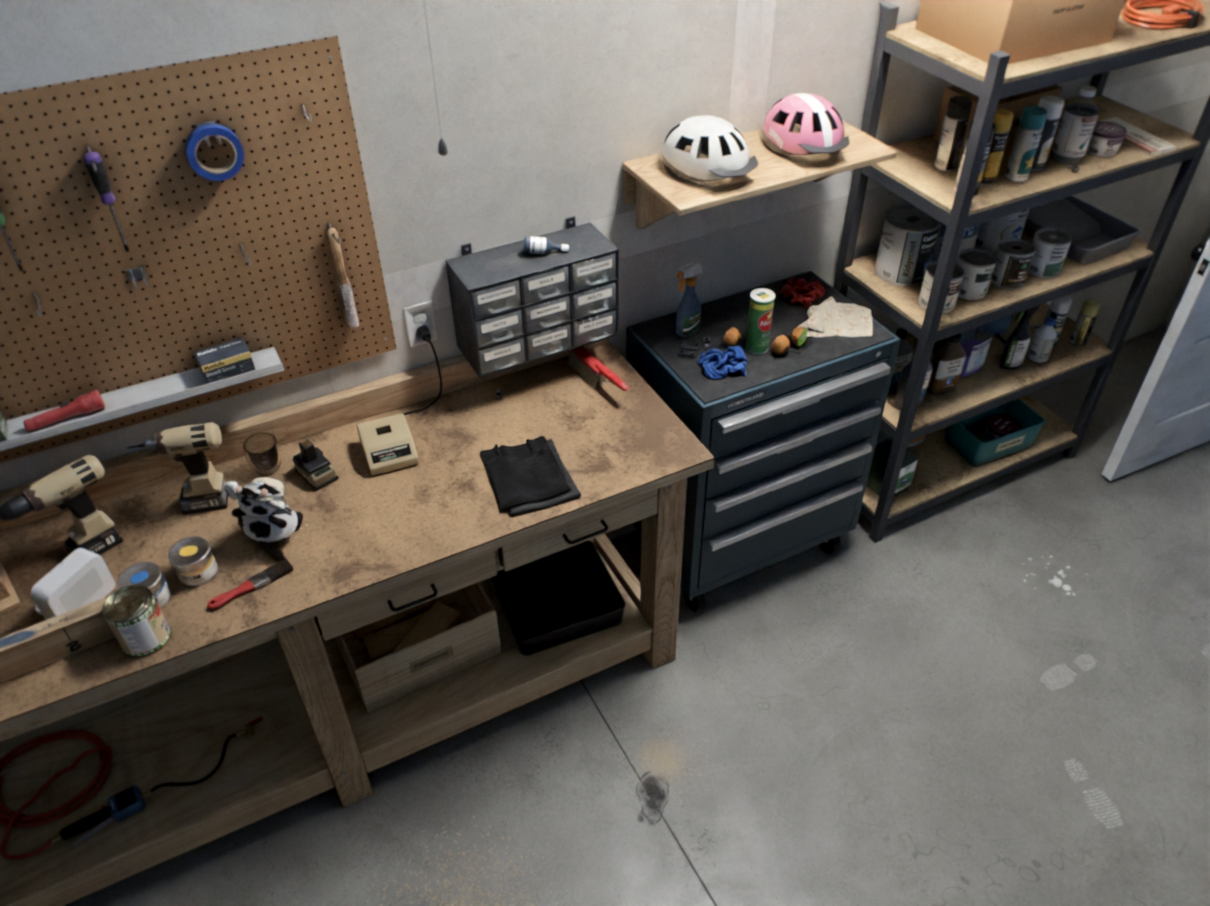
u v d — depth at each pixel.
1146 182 3.754
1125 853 2.648
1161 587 3.343
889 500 3.372
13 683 2.010
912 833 2.695
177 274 2.174
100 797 2.569
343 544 2.294
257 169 2.118
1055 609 3.276
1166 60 3.371
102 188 1.961
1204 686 3.044
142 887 2.600
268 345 2.386
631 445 2.548
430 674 2.794
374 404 2.623
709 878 2.606
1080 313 3.444
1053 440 3.735
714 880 2.602
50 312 2.095
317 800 2.782
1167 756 2.864
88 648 2.075
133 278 2.127
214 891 2.591
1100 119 3.089
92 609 2.040
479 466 2.492
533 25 2.239
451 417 2.640
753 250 2.994
